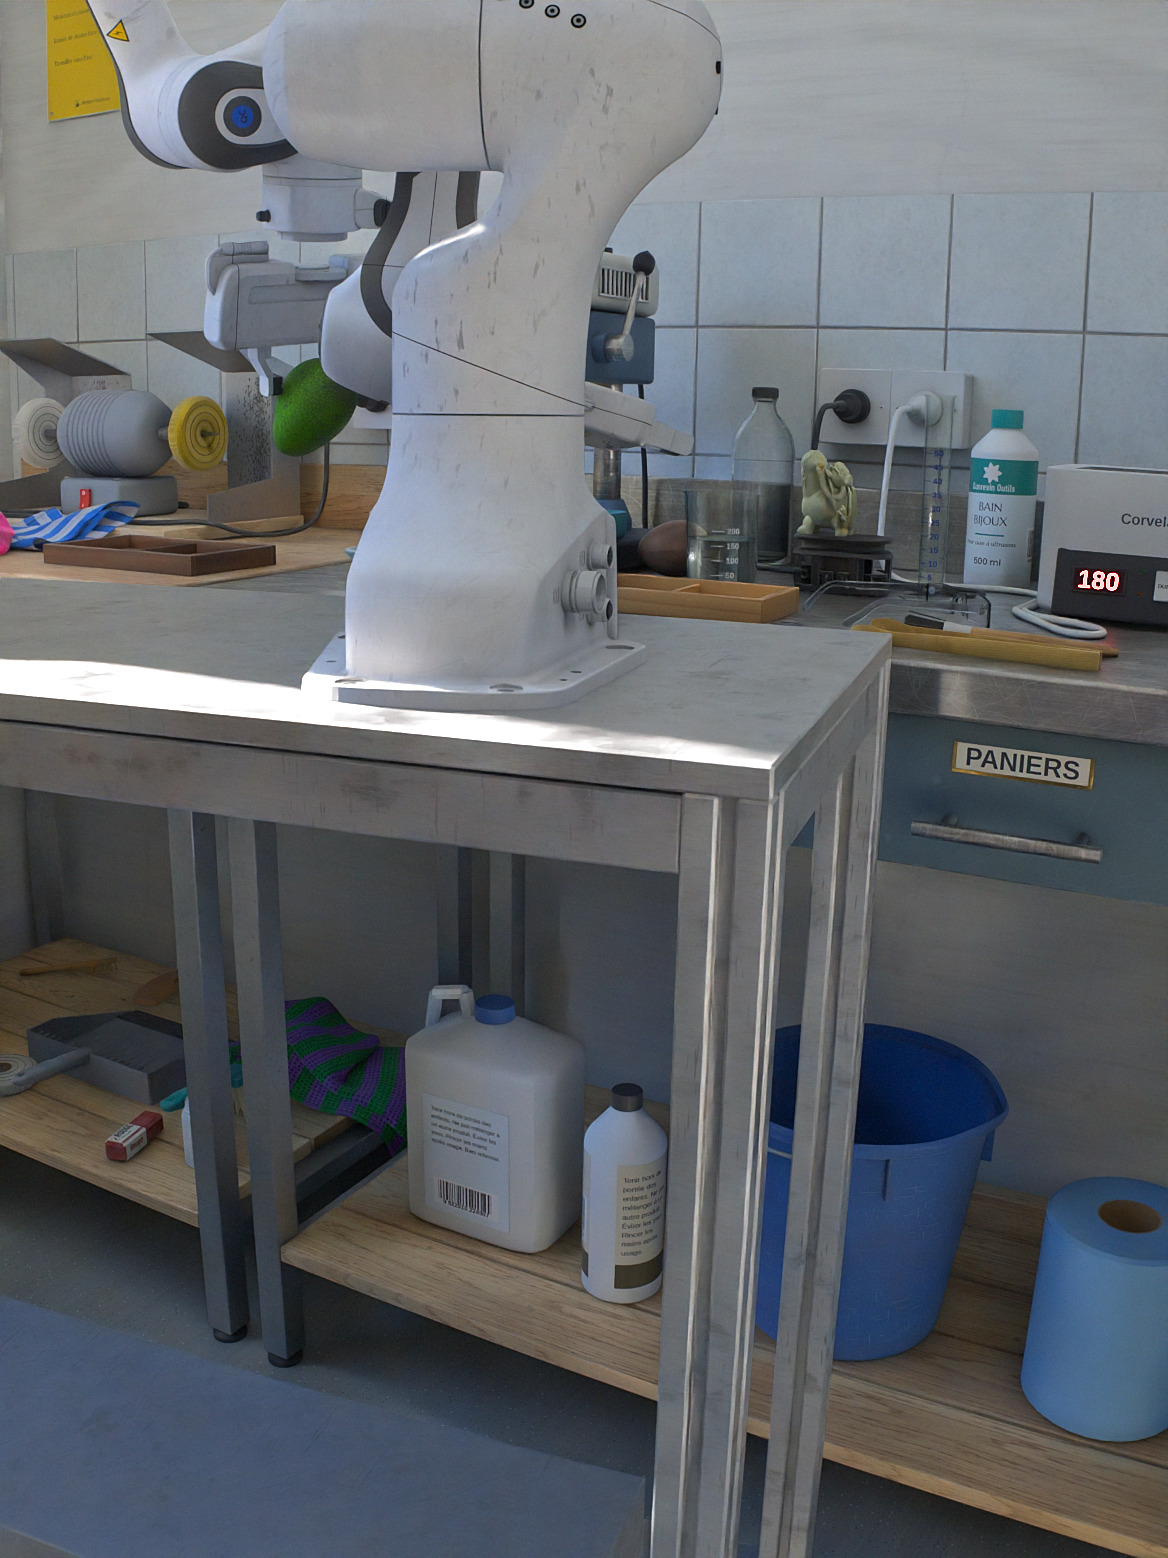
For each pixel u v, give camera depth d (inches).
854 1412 50.93
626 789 24.86
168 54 46.00
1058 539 49.04
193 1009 60.26
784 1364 42.20
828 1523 53.85
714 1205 26.32
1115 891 40.45
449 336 29.68
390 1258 60.42
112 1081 74.05
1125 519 47.72
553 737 25.46
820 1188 40.75
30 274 86.88
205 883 59.11
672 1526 28.09
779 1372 42.32
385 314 41.22
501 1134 59.86
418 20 28.12
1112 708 38.31
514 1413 60.26
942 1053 58.57
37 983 87.87
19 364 79.37
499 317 29.50
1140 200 56.02
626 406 43.70
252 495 73.19
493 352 29.66
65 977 88.97
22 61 83.93
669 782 24.42
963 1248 61.55
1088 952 63.87
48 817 93.37
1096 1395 48.58
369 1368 62.98
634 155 29.29
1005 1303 57.47
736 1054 25.16
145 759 28.06
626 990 76.40
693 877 24.67
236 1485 42.36
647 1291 57.71
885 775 43.16
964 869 42.55
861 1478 56.35
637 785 24.64
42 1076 71.65
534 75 28.23
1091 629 47.16
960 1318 56.53
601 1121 56.92
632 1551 42.69
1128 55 55.05
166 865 91.58
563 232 29.41
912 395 60.89
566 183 28.91
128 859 93.27
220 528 70.43
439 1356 64.02
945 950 67.24
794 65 61.76
